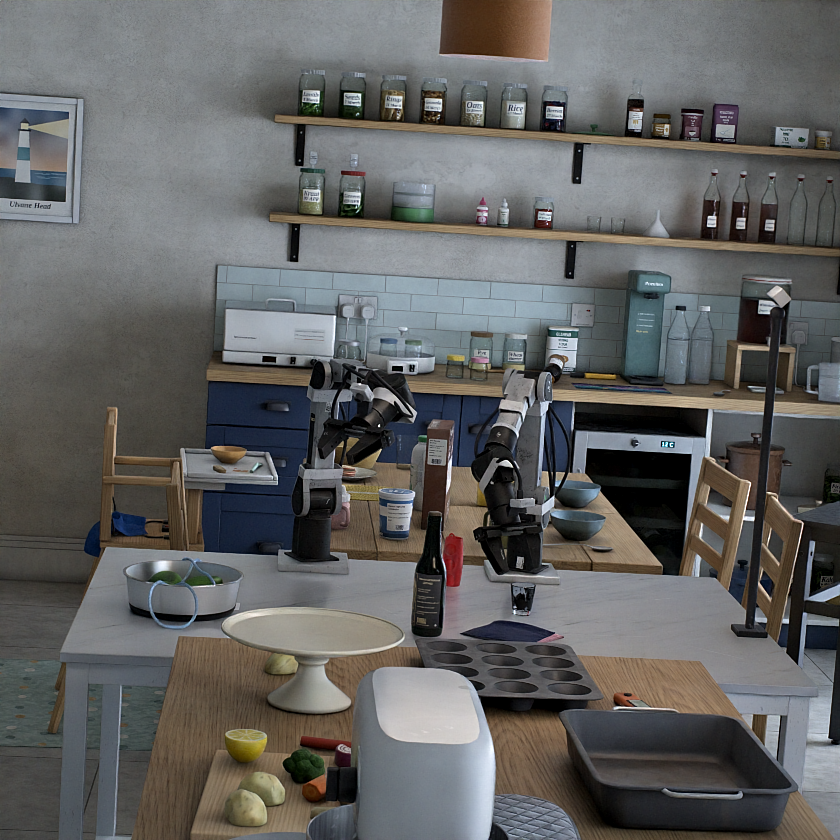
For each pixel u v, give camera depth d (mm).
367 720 1873
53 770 5665
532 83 7794
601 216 7881
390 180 7814
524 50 5566
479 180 7834
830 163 7905
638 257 7912
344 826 2106
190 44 7697
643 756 2986
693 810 2669
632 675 3460
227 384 7315
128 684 3597
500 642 3494
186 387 7879
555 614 4101
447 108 7788
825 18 7825
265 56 7720
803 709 3682
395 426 7379
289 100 7748
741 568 7807
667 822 2671
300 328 7447
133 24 7674
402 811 1779
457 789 1779
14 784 5527
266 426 7345
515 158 7830
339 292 7854
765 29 7818
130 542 5993
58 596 7701
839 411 7430
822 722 6657
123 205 7767
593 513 5539
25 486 7896
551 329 7829
